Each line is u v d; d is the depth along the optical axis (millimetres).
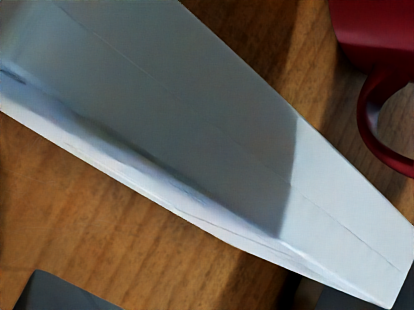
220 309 219
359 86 249
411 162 202
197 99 99
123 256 184
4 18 80
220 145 105
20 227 159
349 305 215
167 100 95
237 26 197
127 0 87
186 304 207
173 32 93
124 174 146
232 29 195
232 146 107
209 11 188
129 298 189
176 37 94
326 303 222
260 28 204
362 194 138
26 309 64
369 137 217
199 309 211
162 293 198
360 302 213
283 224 121
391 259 155
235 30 196
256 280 229
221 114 103
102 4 84
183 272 202
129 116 91
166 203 169
